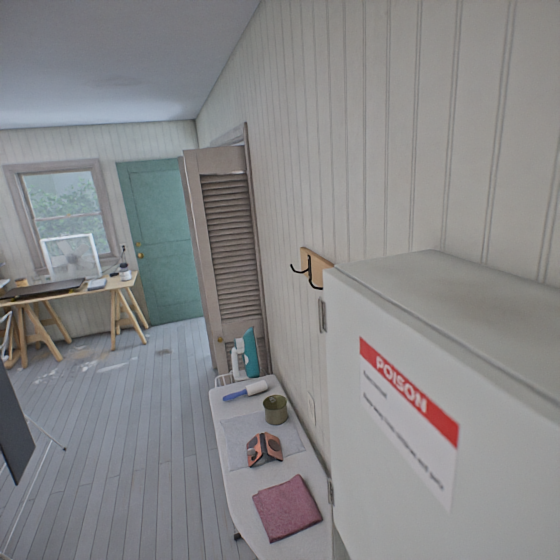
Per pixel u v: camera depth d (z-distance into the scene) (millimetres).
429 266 497
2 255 4076
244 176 1859
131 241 4426
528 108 391
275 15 1089
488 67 429
